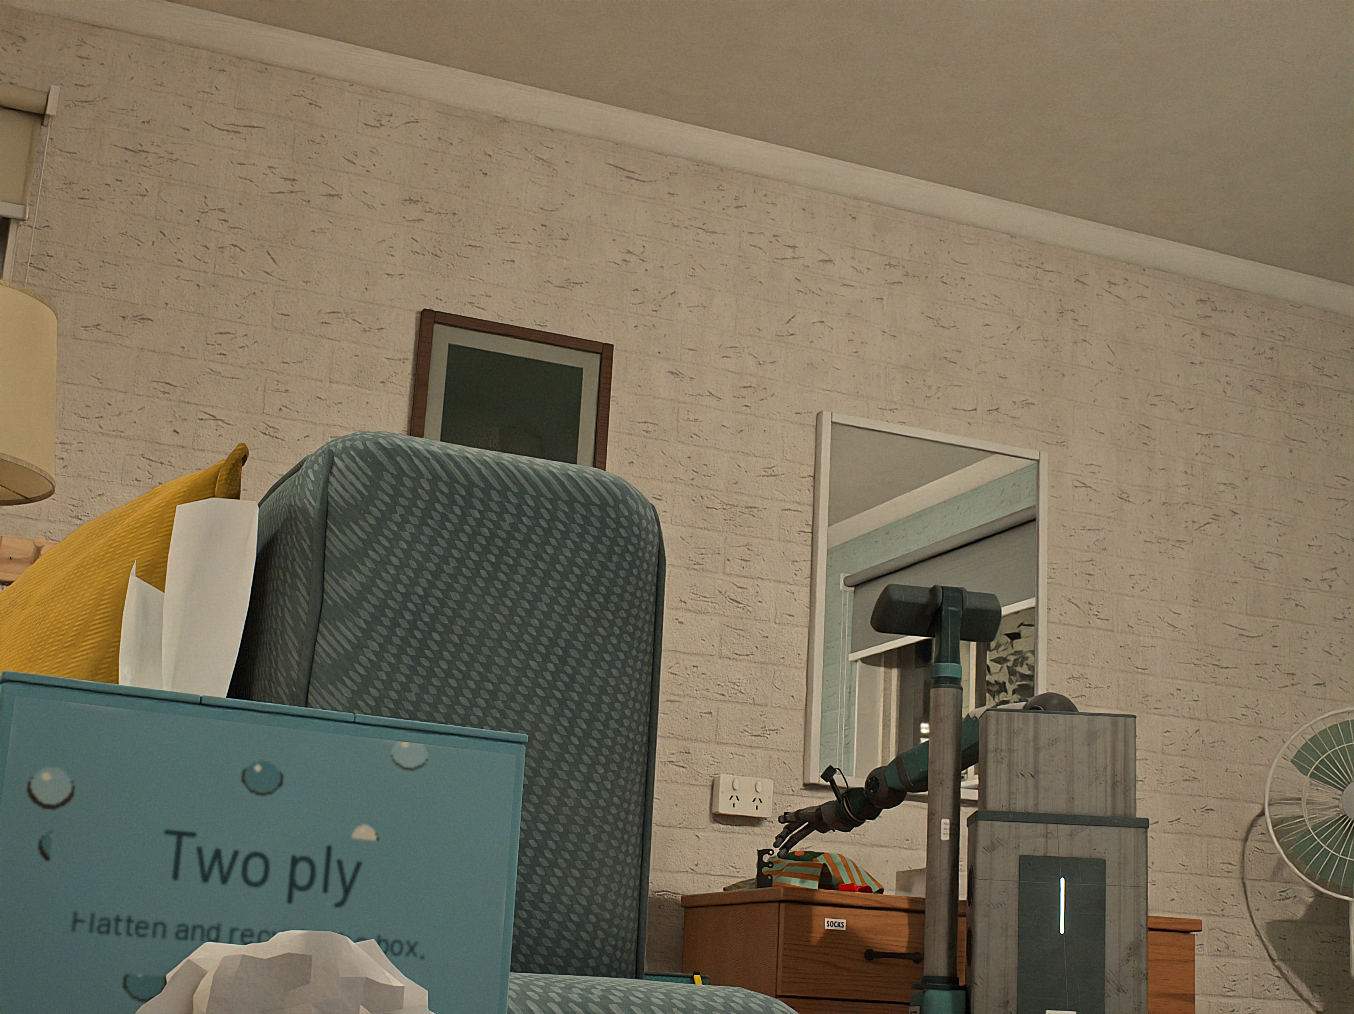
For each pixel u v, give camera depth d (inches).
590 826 34.82
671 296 161.33
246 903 16.22
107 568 34.67
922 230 172.72
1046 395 174.33
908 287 170.84
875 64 151.14
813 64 151.70
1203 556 177.49
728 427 160.84
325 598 34.18
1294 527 182.43
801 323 165.72
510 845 17.37
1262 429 183.38
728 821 153.46
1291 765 176.44
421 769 17.13
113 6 146.10
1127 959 117.68
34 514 137.39
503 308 155.13
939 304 171.76
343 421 147.90
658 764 152.17
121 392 141.76
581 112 159.91
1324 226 175.76
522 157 158.62
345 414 148.08
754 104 158.87
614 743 35.39
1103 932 118.03
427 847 17.01
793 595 159.93
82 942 15.58
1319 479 184.91
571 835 34.64
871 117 159.98
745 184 166.56
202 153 147.93
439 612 34.53
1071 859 119.17
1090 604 171.35
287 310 148.01
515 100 157.98
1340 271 185.64
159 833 16.03
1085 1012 116.86
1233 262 183.76
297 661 34.02
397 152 154.33
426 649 34.30
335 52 152.20
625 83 156.49
